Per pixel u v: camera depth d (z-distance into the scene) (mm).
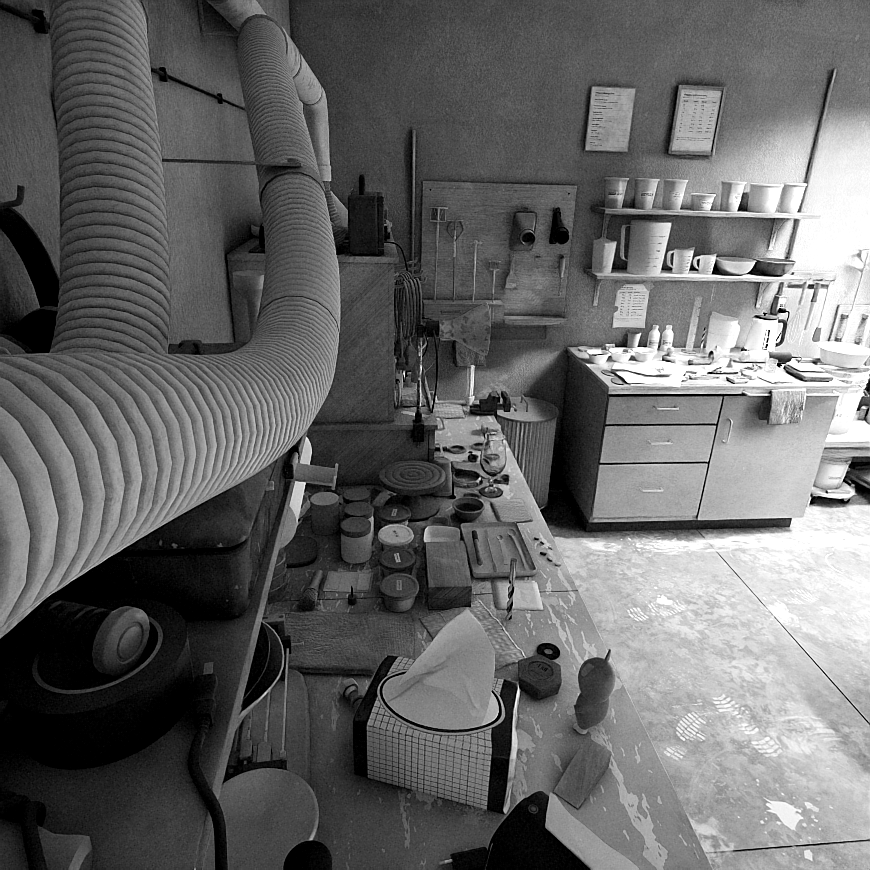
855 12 3104
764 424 3186
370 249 1613
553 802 772
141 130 549
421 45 2984
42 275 646
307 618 1301
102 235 498
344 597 1386
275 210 748
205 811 389
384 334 1700
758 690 2406
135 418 226
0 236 627
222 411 305
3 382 181
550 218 3331
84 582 520
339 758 1011
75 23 550
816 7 3080
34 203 691
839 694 2400
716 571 3120
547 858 760
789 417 3078
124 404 224
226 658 509
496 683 1007
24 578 167
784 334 3560
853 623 2786
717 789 2013
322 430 1790
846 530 3522
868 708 2341
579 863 750
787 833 1886
